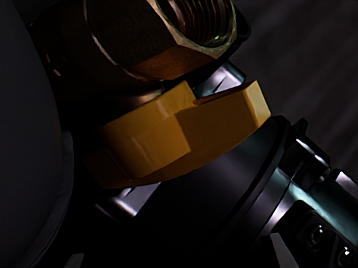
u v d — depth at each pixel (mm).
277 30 309
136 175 144
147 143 140
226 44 138
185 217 177
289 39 312
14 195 64
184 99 147
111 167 157
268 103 293
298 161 197
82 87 140
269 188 191
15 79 62
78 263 131
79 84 139
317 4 332
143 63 130
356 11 352
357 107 332
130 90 142
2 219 63
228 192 181
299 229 178
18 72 62
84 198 165
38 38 139
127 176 146
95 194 165
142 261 183
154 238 178
